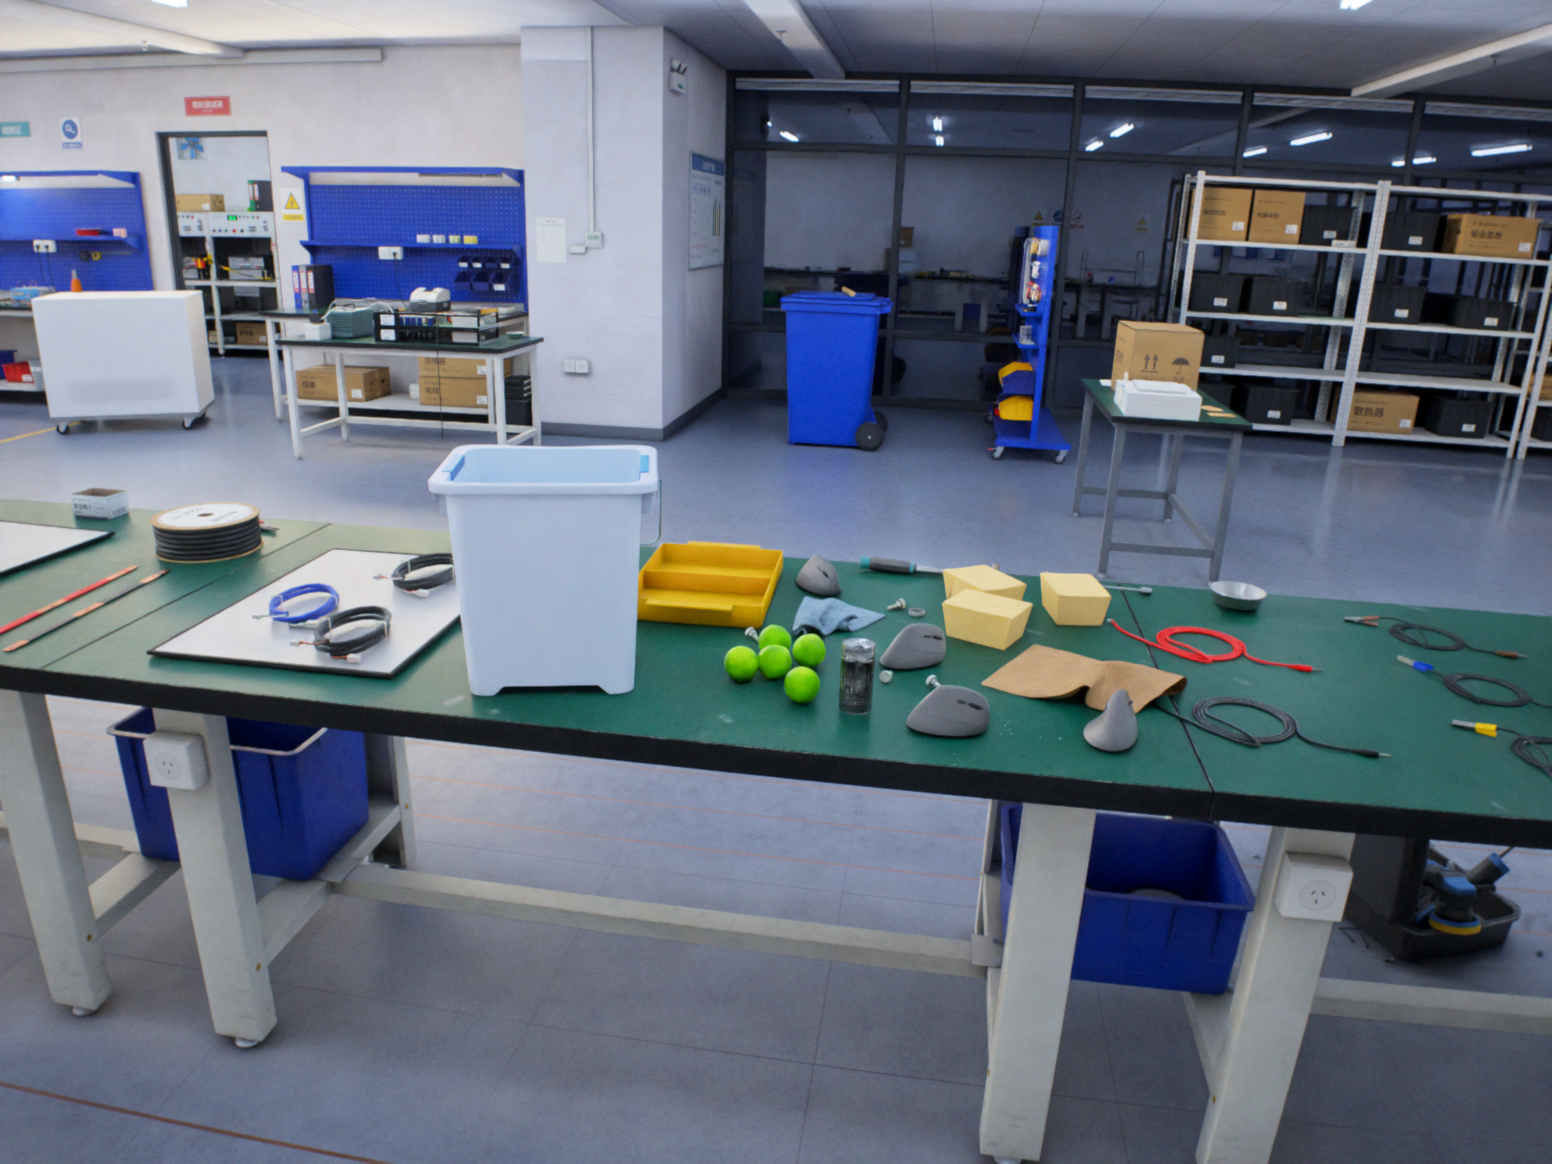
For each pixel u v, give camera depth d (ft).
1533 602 15.569
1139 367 16.325
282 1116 5.988
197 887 6.095
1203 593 7.250
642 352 24.067
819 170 34.871
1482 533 19.306
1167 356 16.222
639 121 22.486
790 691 5.338
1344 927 7.972
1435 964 7.570
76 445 22.701
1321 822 4.631
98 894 6.820
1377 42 19.782
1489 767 4.926
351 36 23.623
